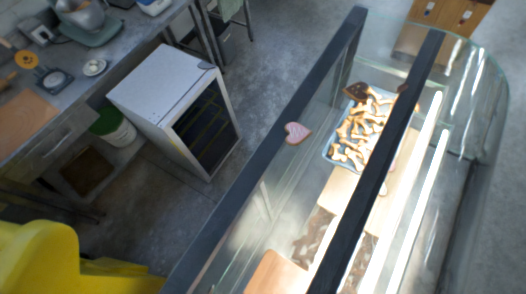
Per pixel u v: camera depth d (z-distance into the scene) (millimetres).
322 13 2944
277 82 2512
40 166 1391
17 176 1314
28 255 641
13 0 1525
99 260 1542
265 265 671
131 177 2151
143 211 2003
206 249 546
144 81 1486
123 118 1887
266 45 2770
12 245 645
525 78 2299
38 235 664
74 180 1917
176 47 2672
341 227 545
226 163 2141
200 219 1937
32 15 1628
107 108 1917
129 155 1986
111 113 1891
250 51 2746
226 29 2369
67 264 767
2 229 702
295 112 694
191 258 540
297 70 2564
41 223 697
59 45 1635
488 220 1771
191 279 521
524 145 2005
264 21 2961
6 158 1254
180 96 1410
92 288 901
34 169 1371
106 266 1427
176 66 1523
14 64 1583
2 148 1283
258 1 3148
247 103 2420
